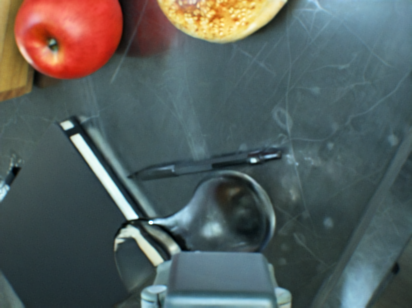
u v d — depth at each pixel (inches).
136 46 15.87
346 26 12.05
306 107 13.23
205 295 6.56
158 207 17.39
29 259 21.65
